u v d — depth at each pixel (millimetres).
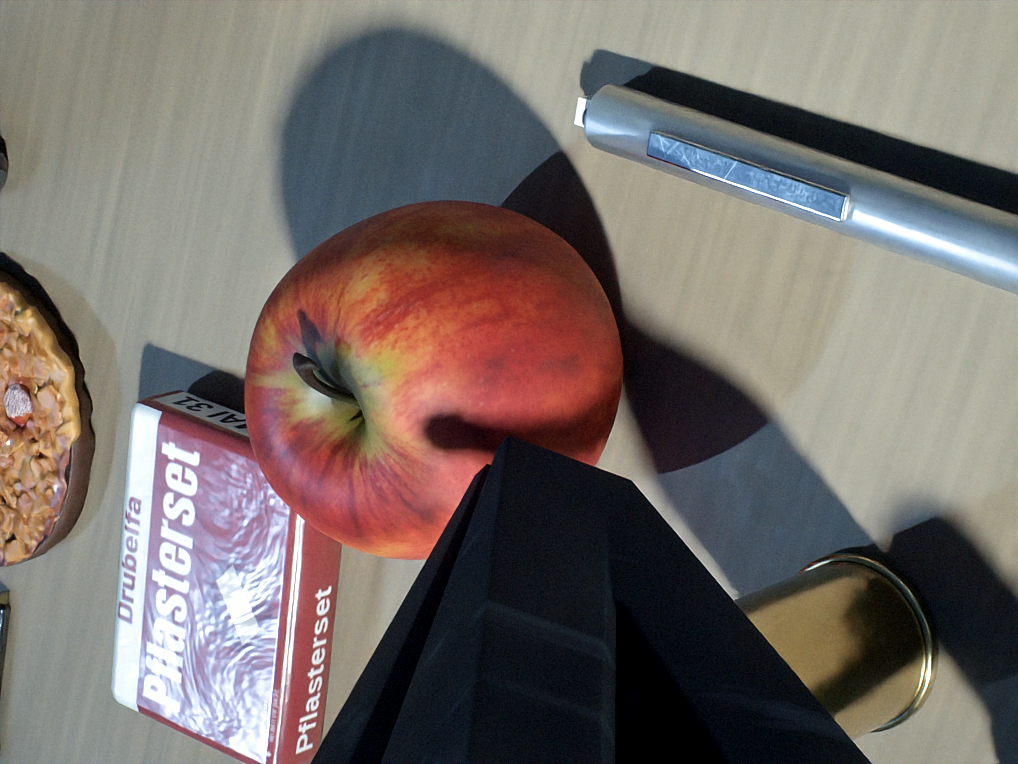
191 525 569
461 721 144
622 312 510
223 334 577
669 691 166
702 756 162
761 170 468
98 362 602
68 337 606
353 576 564
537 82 514
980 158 458
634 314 508
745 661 169
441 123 530
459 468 472
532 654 153
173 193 579
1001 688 471
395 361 467
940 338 468
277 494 499
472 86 524
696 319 499
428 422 467
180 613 575
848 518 486
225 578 565
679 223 498
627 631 170
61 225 603
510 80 518
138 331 593
